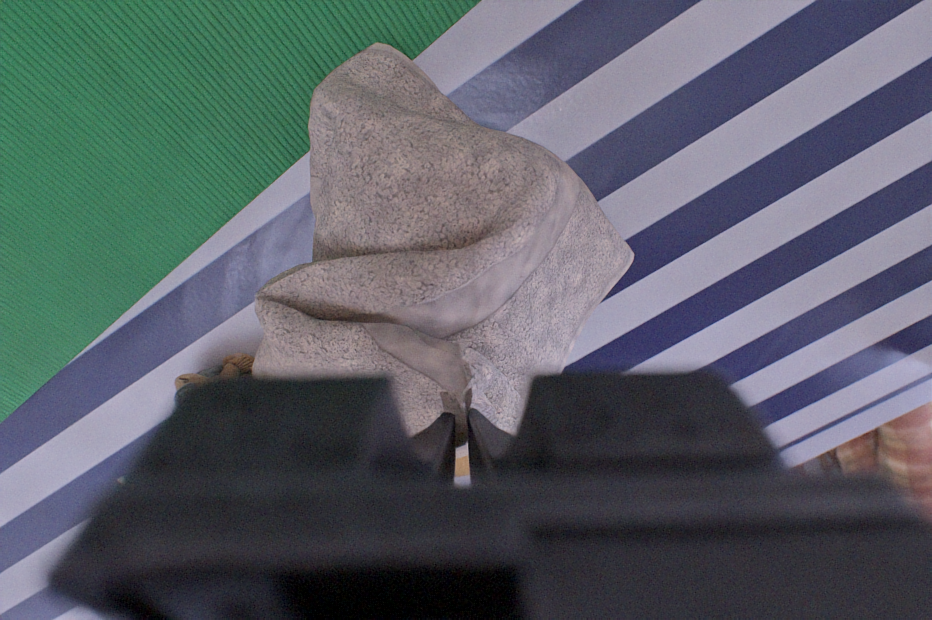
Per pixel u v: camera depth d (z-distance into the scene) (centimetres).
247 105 17.8
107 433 24.7
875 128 21.6
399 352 14.0
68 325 21.2
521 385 17.1
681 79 19.6
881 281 25.9
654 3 18.2
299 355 14.0
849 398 30.2
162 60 16.8
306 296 14.7
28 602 30.3
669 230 22.9
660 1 18.2
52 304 20.7
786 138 21.4
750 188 22.4
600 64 19.0
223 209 19.6
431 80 18.1
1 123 17.2
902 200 23.6
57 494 26.3
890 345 28.4
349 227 14.3
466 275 13.2
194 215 19.6
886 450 134.8
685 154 21.2
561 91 19.3
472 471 11.9
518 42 18.3
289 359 14.7
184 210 19.4
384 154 13.3
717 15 18.6
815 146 21.7
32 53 16.3
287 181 19.7
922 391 31.1
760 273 24.7
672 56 19.2
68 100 17.1
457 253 13.0
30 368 22.0
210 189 19.1
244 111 17.9
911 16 19.5
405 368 14.3
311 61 17.4
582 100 19.6
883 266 25.5
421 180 13.1
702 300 25.1
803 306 26.1
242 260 21.1
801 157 21.9
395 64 17.0
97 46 16.4
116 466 25.9
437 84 18.6
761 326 26.5
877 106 21.2
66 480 25.9
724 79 19.8
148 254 20.1
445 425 11.0
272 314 13.9
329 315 15.2
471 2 17.1
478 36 18.0
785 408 29.9
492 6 17.6
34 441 24.5
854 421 31.7
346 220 14.3
